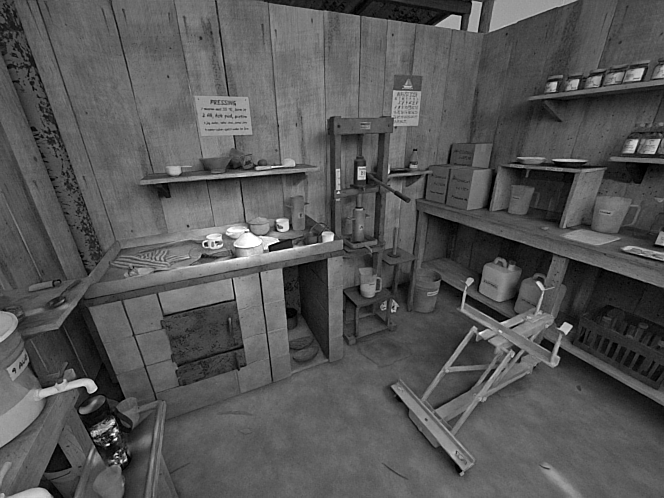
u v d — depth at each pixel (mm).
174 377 1471
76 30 1348
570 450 1340
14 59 1186
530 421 1479
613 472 1249
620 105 1600
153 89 1538
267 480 1259
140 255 1524
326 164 2089
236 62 1647
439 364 1860
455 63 2225
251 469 1302
